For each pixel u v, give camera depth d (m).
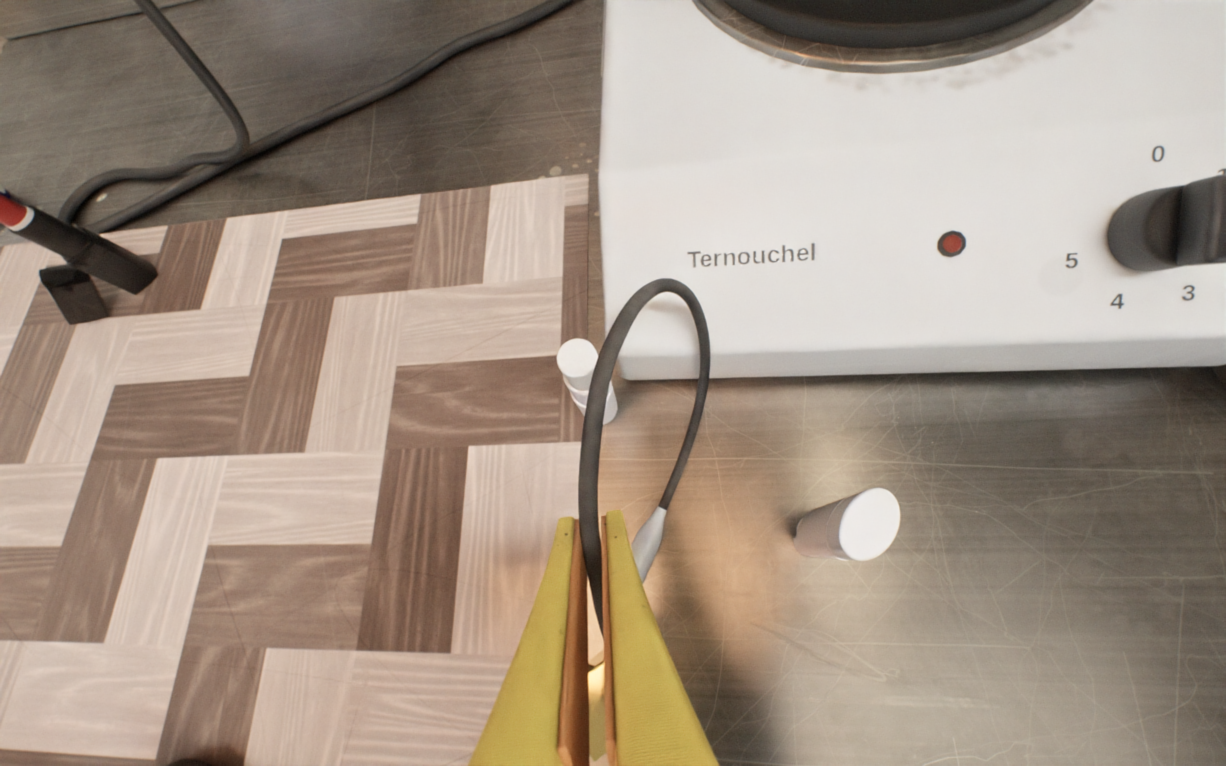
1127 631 0.173
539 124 0.294
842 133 0.172
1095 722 0.167
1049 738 0.168
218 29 0.379
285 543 0.234
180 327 0.288
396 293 0.271
